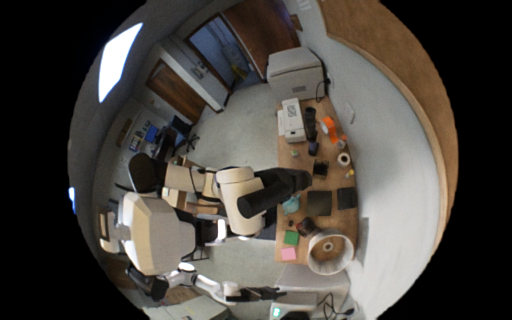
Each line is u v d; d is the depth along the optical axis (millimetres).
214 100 2365
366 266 188
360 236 342
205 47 1885
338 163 559
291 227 550
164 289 102
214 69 2169
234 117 2379
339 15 99
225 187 182
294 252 474
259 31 1244
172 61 1224
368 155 338
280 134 765
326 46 375
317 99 793
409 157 112
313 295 256
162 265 142
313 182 598
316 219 514
